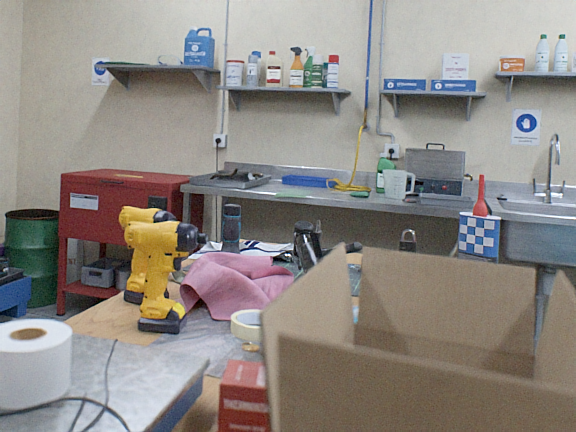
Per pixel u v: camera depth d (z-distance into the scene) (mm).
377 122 3557
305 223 1461
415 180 3230
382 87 3564
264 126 3831
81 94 4331
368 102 3594
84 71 4321
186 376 734
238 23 3892
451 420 364
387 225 3557
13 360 633
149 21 4128
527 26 3283
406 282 680
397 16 3531
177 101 4053
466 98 3394
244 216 3882
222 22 3932
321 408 400
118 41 4218
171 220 1157
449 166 3169
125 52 4198
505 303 637
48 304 3801
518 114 3298
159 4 4099
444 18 3437
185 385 712
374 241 3584
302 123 3741
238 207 1391
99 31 4274
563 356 488
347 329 657
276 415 431
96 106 4285
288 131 3774
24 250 3713
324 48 3689
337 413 395
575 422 334
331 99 3675
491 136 3350
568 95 3213
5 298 3418
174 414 693
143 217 1171
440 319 659
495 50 3341
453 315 655
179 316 1028
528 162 3284
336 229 3667
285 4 3778
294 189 3294
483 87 3364
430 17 3465
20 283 3535
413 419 374
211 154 3964
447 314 657
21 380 635
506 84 3319
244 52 3878
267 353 428
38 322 722
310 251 1338
